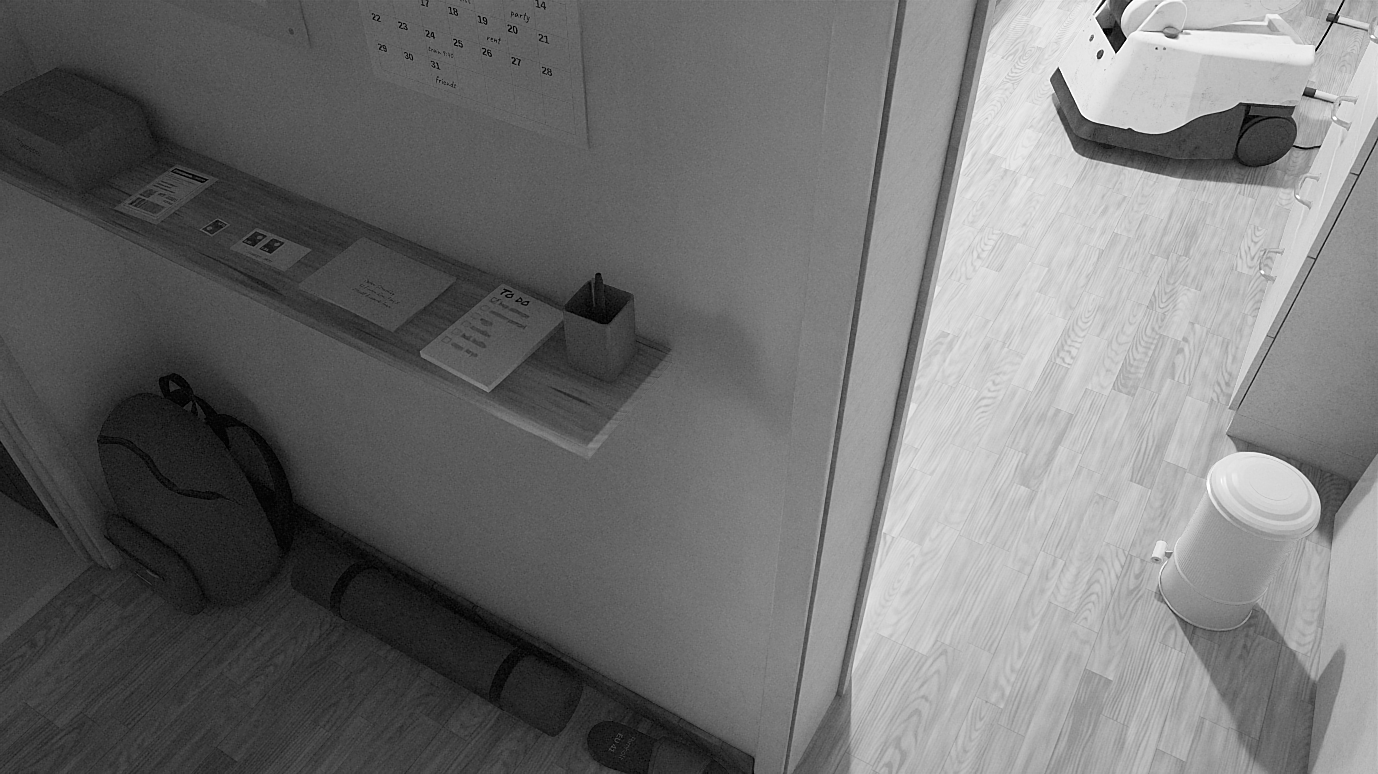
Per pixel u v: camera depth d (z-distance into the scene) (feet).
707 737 6.198
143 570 6.606
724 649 5.494
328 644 6.788
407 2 3.718
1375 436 7.434
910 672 6.679
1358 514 6.977
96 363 6.478
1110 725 6.429
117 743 6.298
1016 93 11.507
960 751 6.315
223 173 4.993
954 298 9.152
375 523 6.853
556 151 3.827
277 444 6.887
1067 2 13.025
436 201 4.380
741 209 3.544
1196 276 9.386
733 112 3.309
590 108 3.610
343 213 4.778
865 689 6.597
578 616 6.147
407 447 5.928
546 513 5.567
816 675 5.619
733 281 3.776
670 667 5.947
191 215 4.766
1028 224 9.886
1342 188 6.516
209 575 6.610
